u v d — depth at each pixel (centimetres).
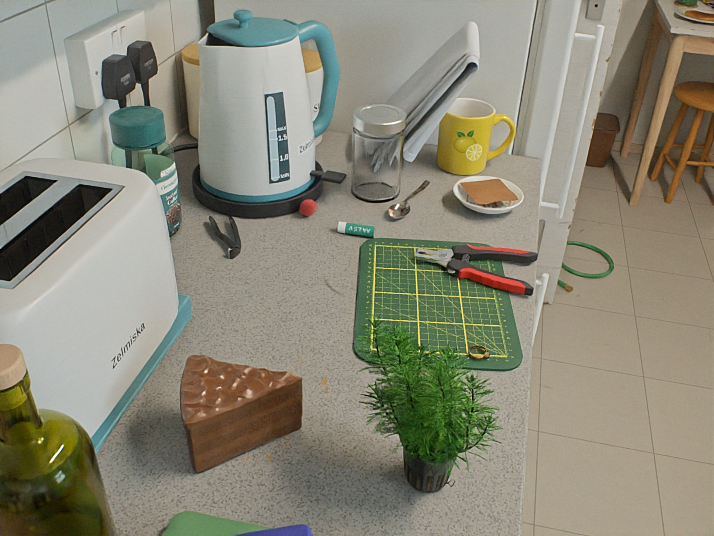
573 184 207.5
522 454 62.5
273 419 61.2
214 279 83.1
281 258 87.2
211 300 79.7
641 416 191.8
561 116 198.0
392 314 78.1
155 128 81.5
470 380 52.0
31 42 77.4
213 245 89.2
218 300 79.7
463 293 81.8
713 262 258.0
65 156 87.3
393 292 81.5
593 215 284.1
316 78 107.9
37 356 50.0
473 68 94.9
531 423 188.6
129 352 62.2
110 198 60.7
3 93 74.4
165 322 68.7
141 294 62.8
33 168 65.1
